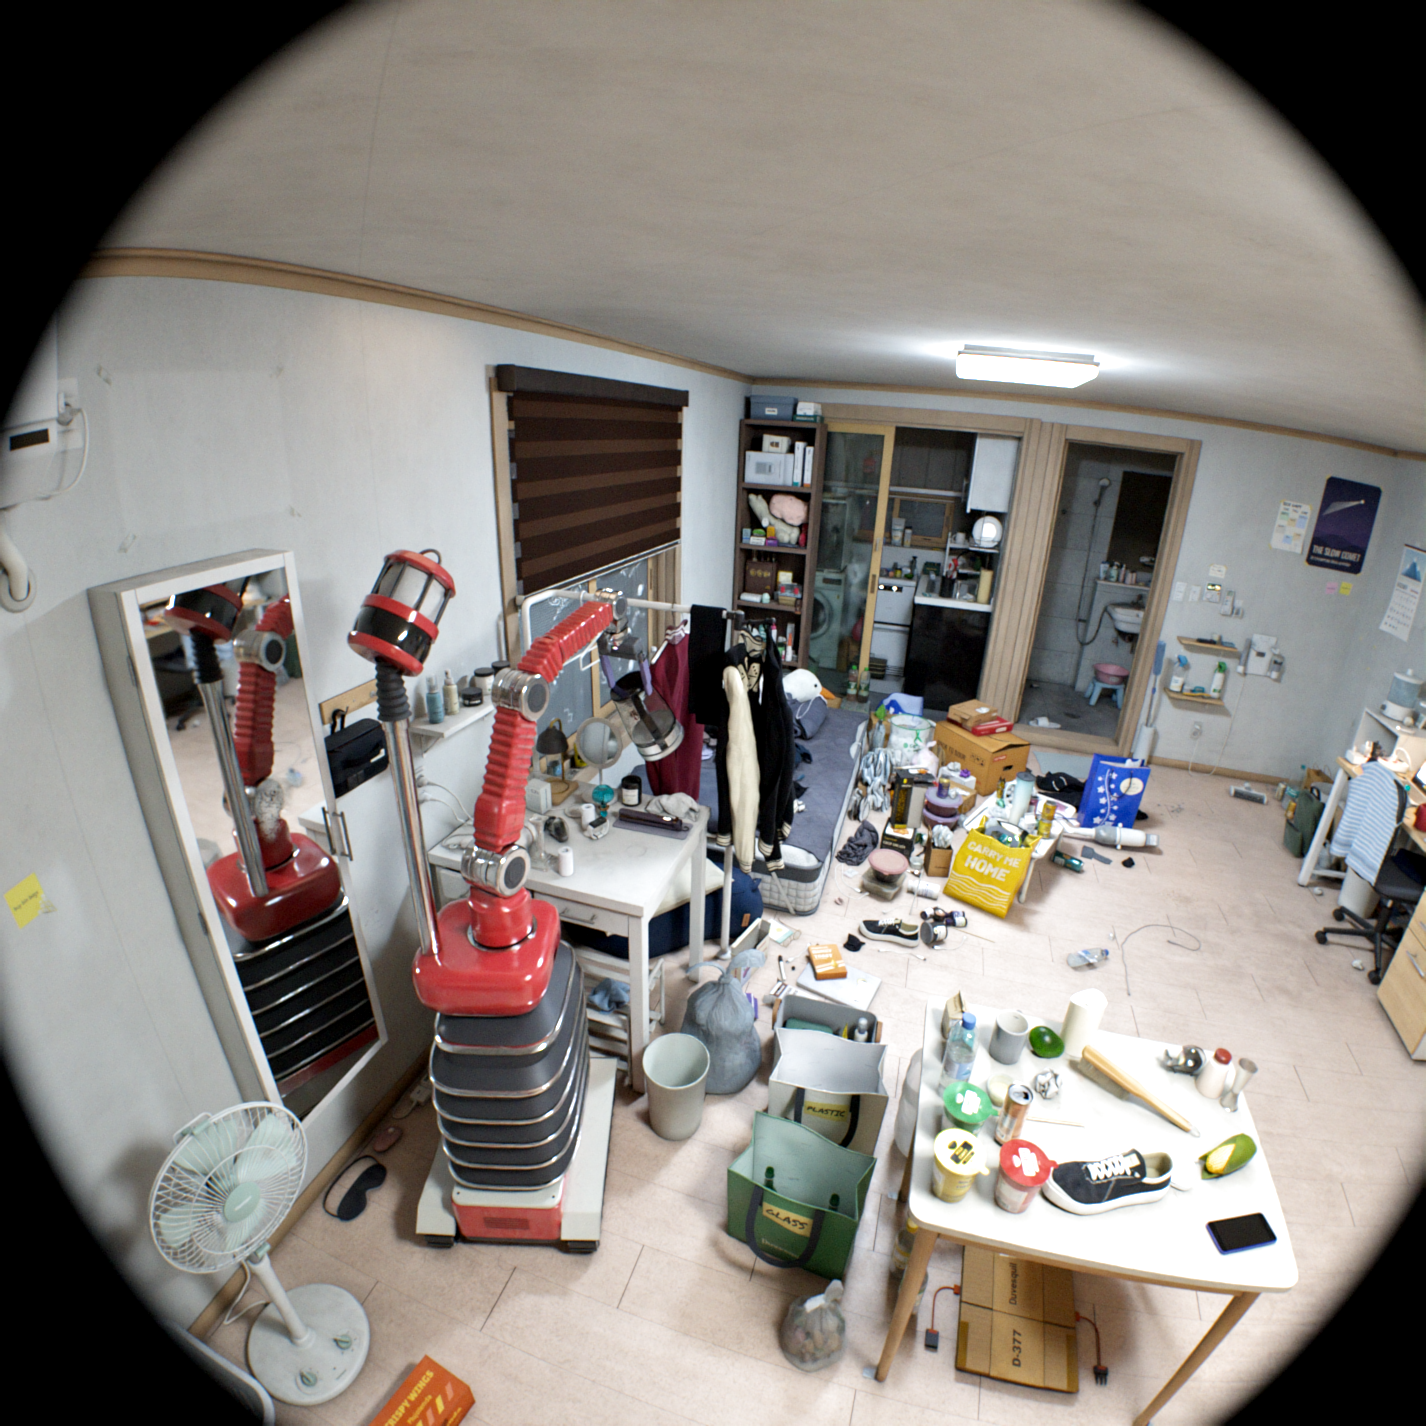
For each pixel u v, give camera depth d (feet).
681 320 7.586
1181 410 13.367
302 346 4.898
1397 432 9.359
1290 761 15.471
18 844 3.437
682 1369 5.179
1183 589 14.921
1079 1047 5.269
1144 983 9.553
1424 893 8.356
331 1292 5.301
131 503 3.885
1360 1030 8.591
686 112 2.304
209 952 4.591
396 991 7.142
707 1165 6.910
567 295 6.185
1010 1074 5.149
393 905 6.946
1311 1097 7.634
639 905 6.637
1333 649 14.374
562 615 10.984
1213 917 10.984
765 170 2.871
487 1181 5.669
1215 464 13.914
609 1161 6.880
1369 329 3.850
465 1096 5.320
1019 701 17.414
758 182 3.033
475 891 5.479
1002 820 11.786
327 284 4.939
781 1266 5.654
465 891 7.150
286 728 4.943
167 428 4.018
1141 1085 4.866
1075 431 14.495
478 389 7.006
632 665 12.993
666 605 8.134
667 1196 6.579
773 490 16.797
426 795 7.056
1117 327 5.693
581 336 8.655
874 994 9.165
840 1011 8.369
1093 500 19.554
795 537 16.475
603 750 8.217
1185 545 14.651
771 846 8.213
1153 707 16.040
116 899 4.129
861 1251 6.157
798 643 17.963
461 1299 5.518
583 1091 6.588
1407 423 7.950
